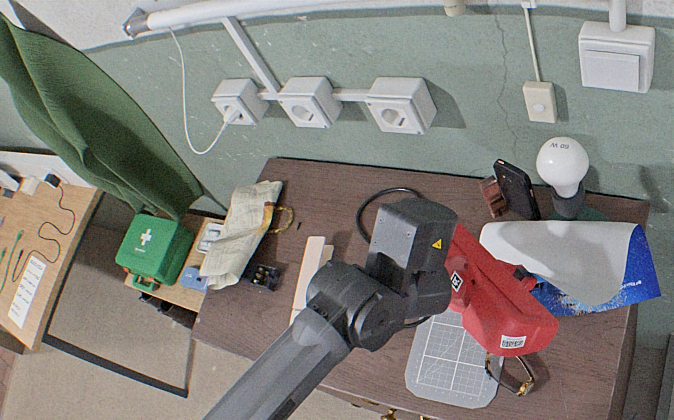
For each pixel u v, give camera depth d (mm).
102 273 1660
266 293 730
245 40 552
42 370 1432
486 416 661
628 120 645
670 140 668
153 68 620
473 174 826
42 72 517
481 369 685
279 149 836
